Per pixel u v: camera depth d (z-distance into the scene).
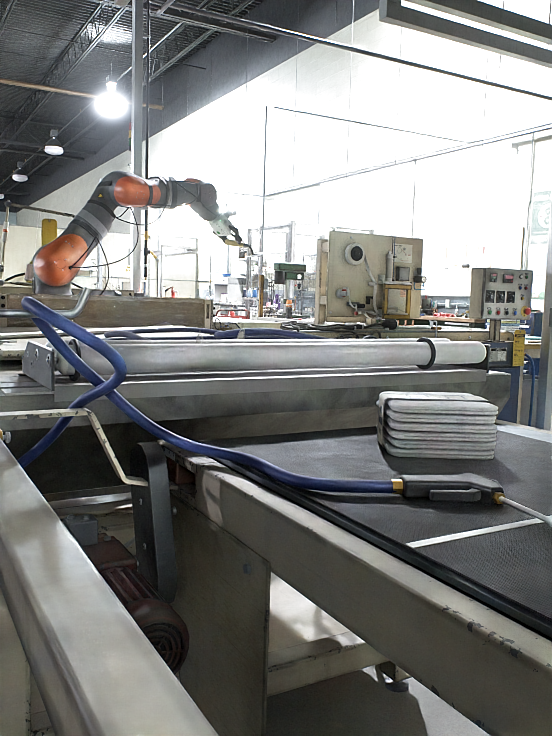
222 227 3.182
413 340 1.616
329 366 1.381
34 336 1.829
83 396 0.980
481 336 3.796
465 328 4.012
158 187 2.834
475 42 5.331
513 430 1.312
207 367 1.243
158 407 1.212
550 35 5.218
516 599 0.552
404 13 4.975
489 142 8.581
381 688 1.926
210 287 16.224
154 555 1.009
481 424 1.039
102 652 0.289
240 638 0.870
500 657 0.499
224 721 0.919
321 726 1.747
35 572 0.369
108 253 15.847
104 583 0.359
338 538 0.703
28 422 1.106
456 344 1.540
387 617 0.613
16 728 1.387
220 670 0.927
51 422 1.124
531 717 0.476
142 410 1.198
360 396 1.428
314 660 1.741
